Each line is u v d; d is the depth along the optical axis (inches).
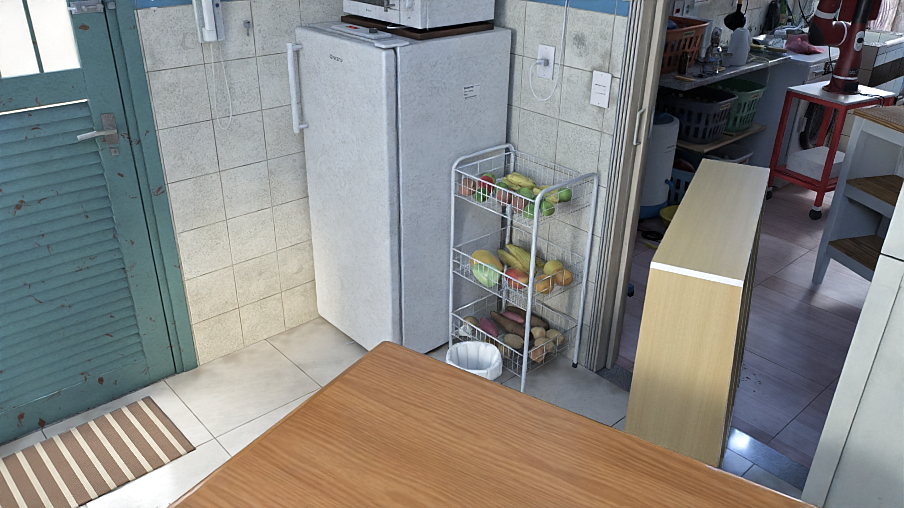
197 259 109.41
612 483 55.86
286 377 114.18
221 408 107.19
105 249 99.70
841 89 166.12
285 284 122.35
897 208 59.28
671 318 75.17
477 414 62.88
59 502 90.29
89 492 91.83
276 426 61.05
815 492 72.94
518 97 110.92
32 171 90.16
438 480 55.82
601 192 104.37
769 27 203.38
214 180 106.68
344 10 107.73
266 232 116.07
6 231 91.08
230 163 107.46
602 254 107.30
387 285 107.46
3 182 88.90
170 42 95.36
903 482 66.15
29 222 91.94
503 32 104.43
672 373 77.82
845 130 196.63
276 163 112.79
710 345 74.52
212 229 109.32
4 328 94.81
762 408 109.40
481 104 106.62
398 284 108.31
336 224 113.38
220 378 113.66
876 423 66.38
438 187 106.69
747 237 79.02
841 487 70.96
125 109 94.67
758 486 55.86
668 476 56.63
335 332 125.88
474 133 107.79
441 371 68.35
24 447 99.13
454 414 62.83
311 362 117.88
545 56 104.16
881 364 64.41
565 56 101.86
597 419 106.47
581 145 104.52
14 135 87.46
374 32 98.17
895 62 196.79
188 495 54.02
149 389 110.89
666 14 93.61
